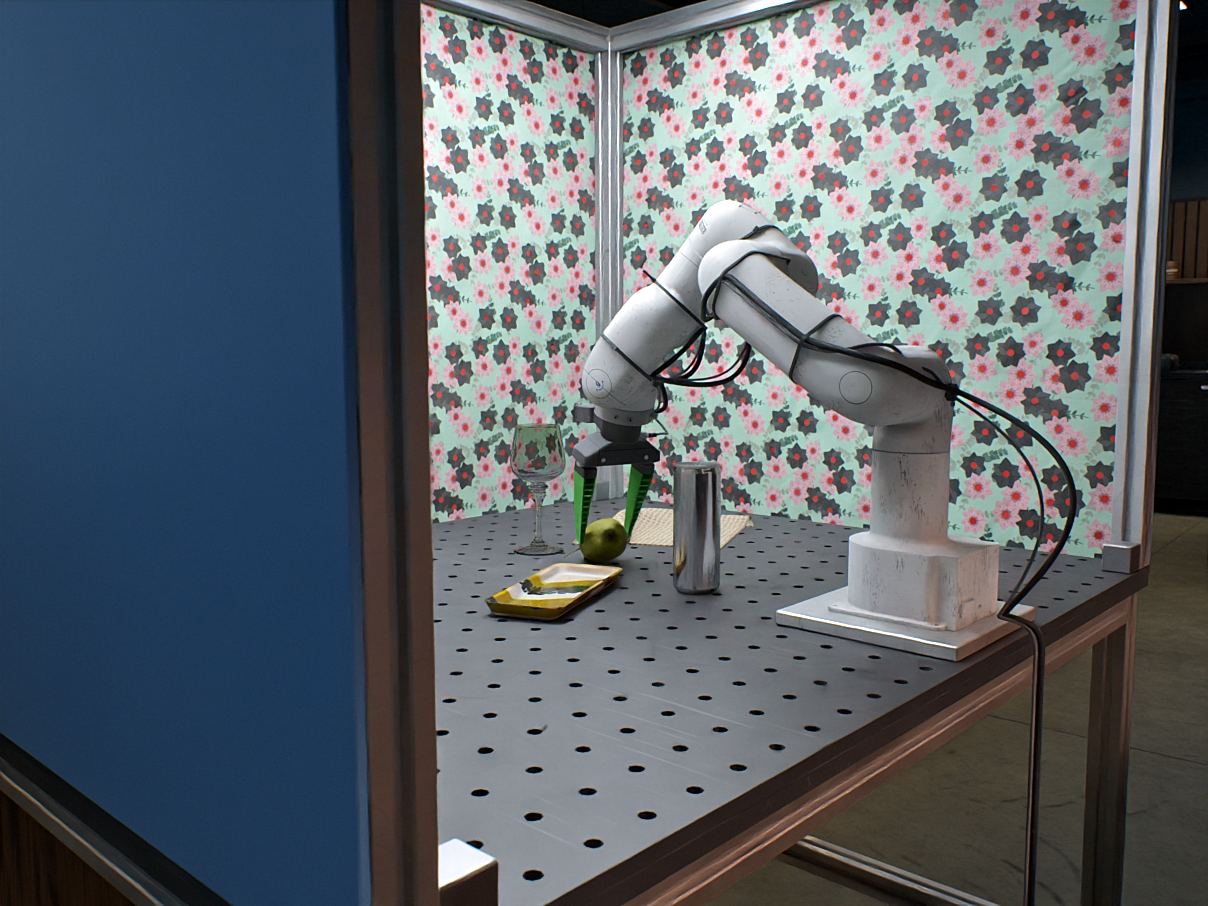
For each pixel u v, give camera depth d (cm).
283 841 50.6
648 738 78.4
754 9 169.9
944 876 207.6
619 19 637.0
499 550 150.6
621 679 92.2
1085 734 282.9
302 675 48.1
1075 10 140.1
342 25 42.5
